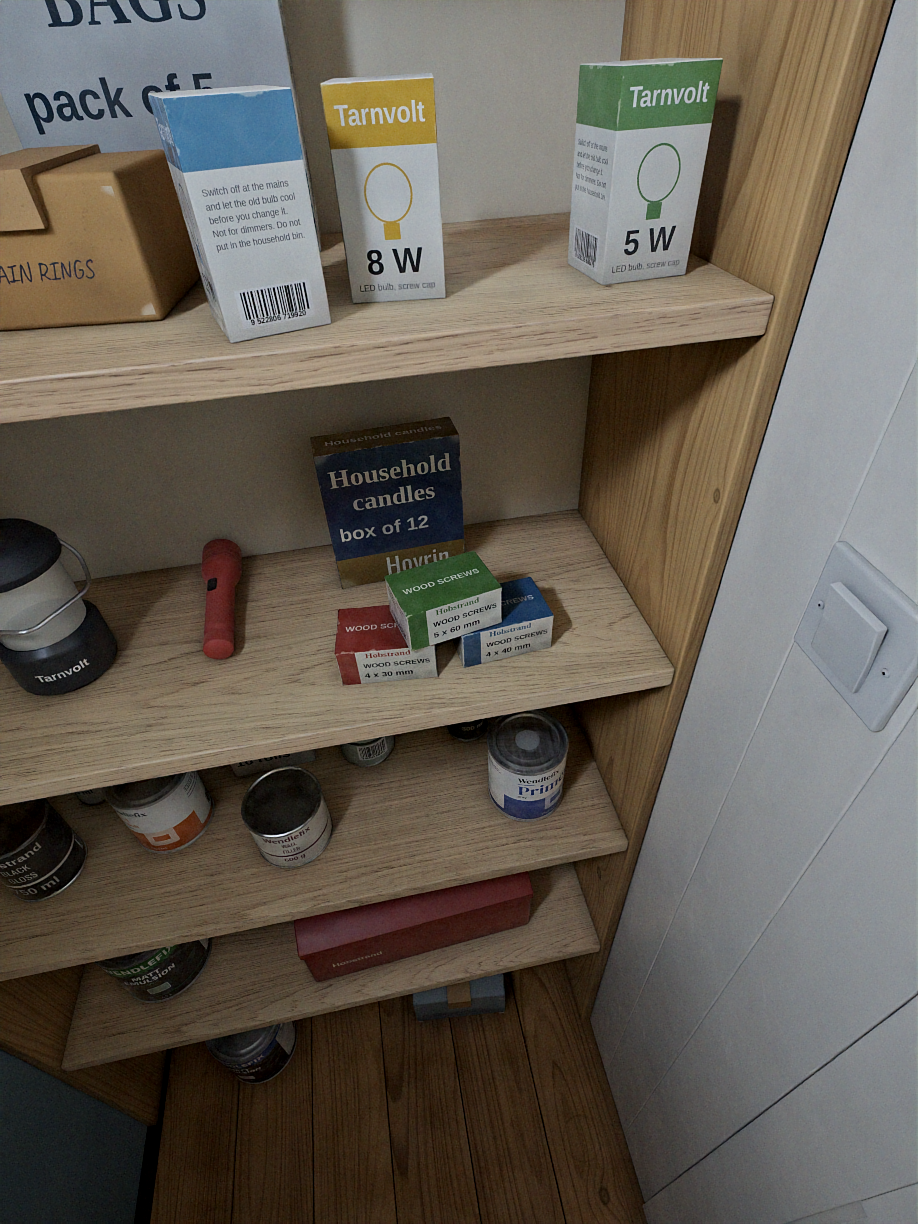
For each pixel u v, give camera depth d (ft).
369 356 1.216
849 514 1.279
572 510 2.746
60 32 1.382
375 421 2.333
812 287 1.278
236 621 2.303
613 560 2.431
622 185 1.273
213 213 1.083
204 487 2.376
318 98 1.708
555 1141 4.020
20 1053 3.009
